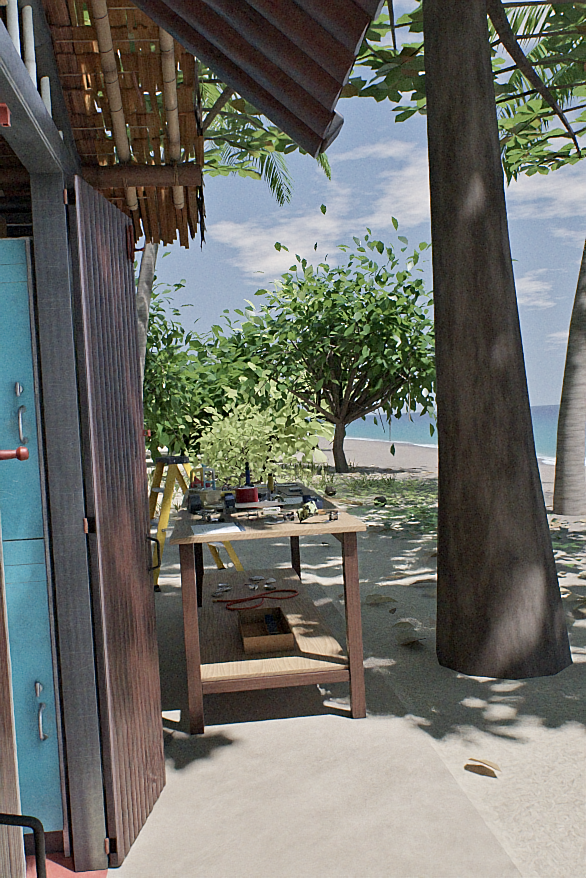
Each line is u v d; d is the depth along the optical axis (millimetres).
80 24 2329
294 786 2591
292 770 2711
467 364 3696
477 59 3721
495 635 3587
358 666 3135
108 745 2145
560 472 9578
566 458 9527
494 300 3688
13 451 764
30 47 1972
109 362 2293
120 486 2336
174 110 2539
